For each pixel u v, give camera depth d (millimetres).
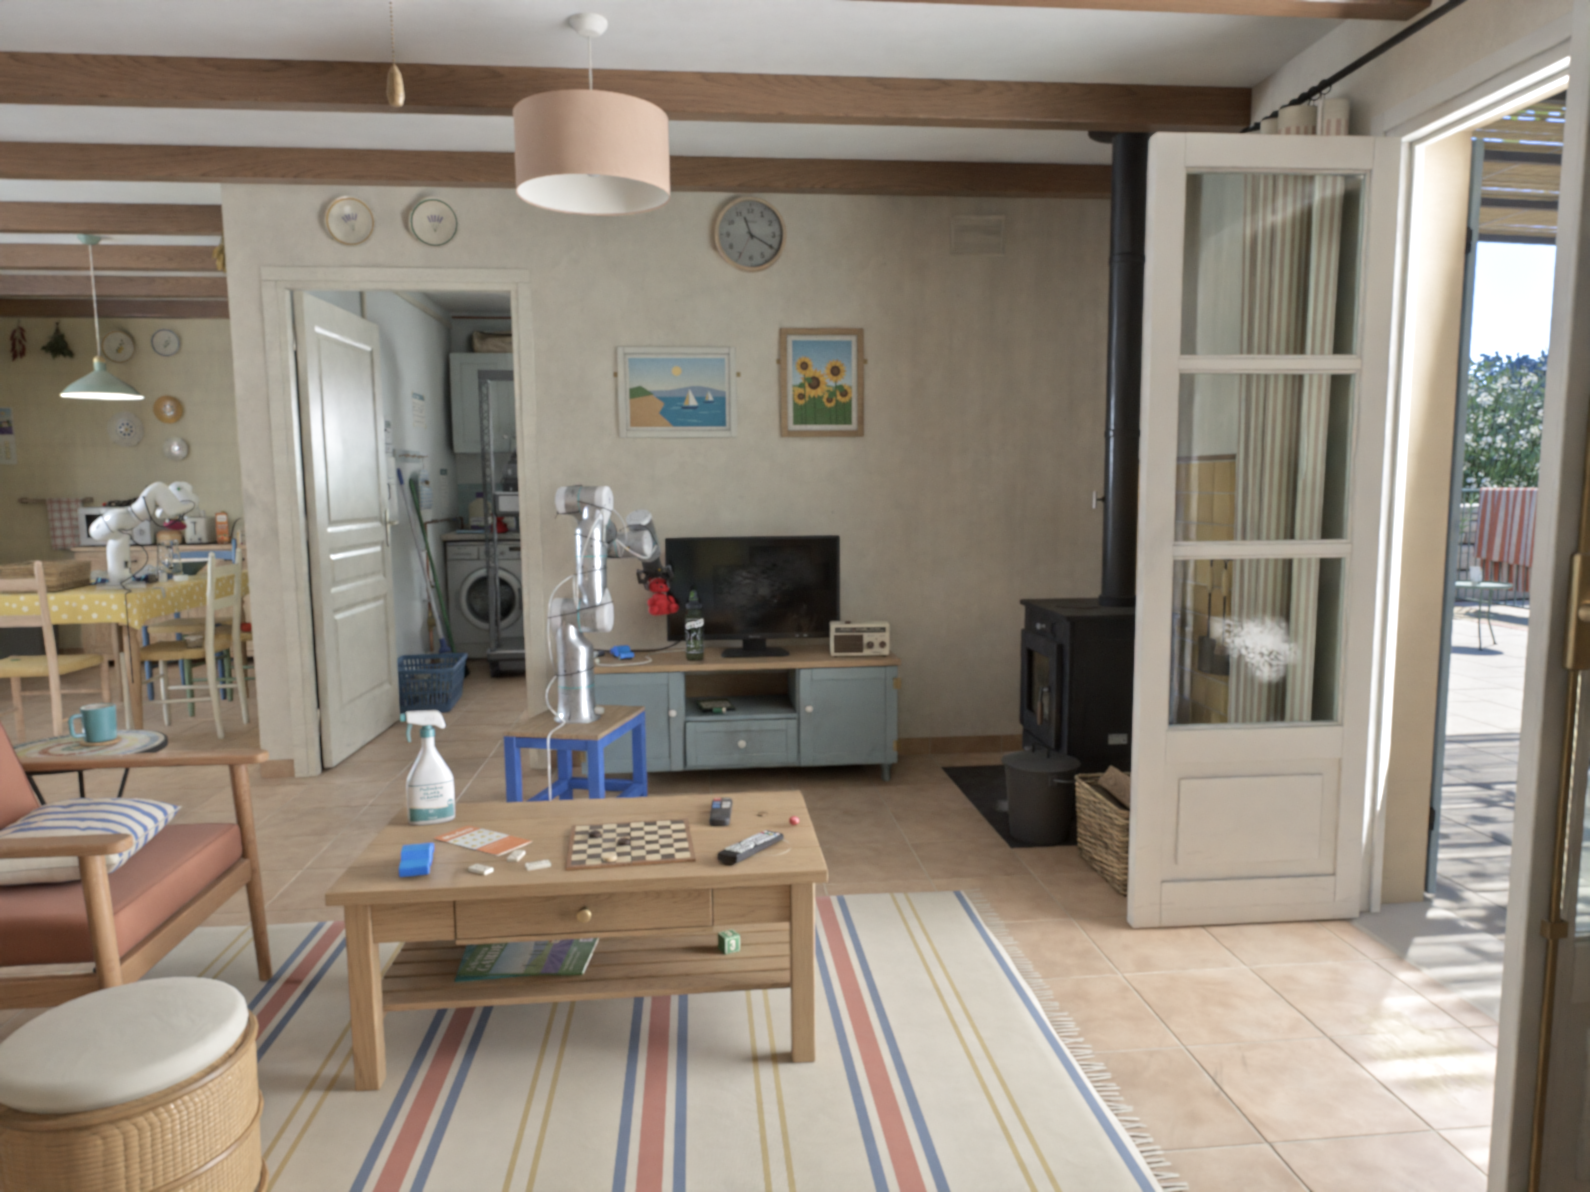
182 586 5204
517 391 4304
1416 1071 2140
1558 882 1431
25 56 2978
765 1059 2200
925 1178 1820
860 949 2714
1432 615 2886
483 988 2204
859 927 2848
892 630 4581
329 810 3936
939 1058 2198
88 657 4813
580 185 3052
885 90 3228
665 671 4059
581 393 4330
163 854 2271
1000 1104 2034
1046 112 3285
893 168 4061
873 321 4417
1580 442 1371
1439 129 2582
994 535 4578
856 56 3067
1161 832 2788
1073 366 4526
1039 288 4472
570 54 3034
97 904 1901
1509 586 7265
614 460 4376
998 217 4412
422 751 2409
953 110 3256
